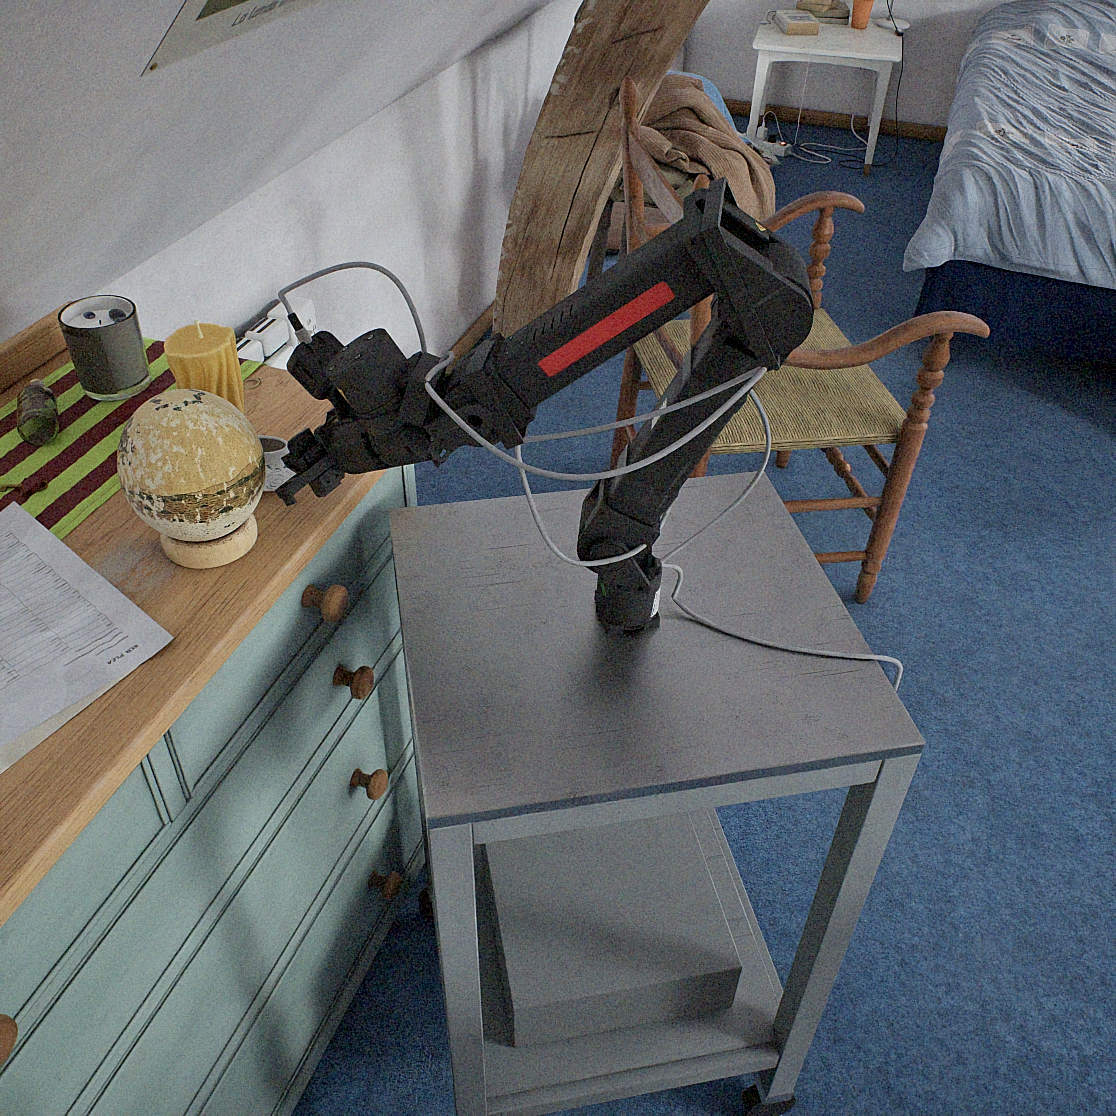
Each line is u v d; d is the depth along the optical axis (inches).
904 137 177.95
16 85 32.40
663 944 50.33
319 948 52.41
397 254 97.48
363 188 88.70
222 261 72.75
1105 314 107.67
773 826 70.73
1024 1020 60.85
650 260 30.51
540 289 106.43
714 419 30.91
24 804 30.33
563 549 43.47
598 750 35.41
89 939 33.60
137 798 34.28
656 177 68.46
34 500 41.17
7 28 29.18
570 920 51.19
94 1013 34.86
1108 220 101.34
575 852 54.14
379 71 74.45
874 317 127.49
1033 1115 56.82
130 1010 36.95
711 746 35.65
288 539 39.75
